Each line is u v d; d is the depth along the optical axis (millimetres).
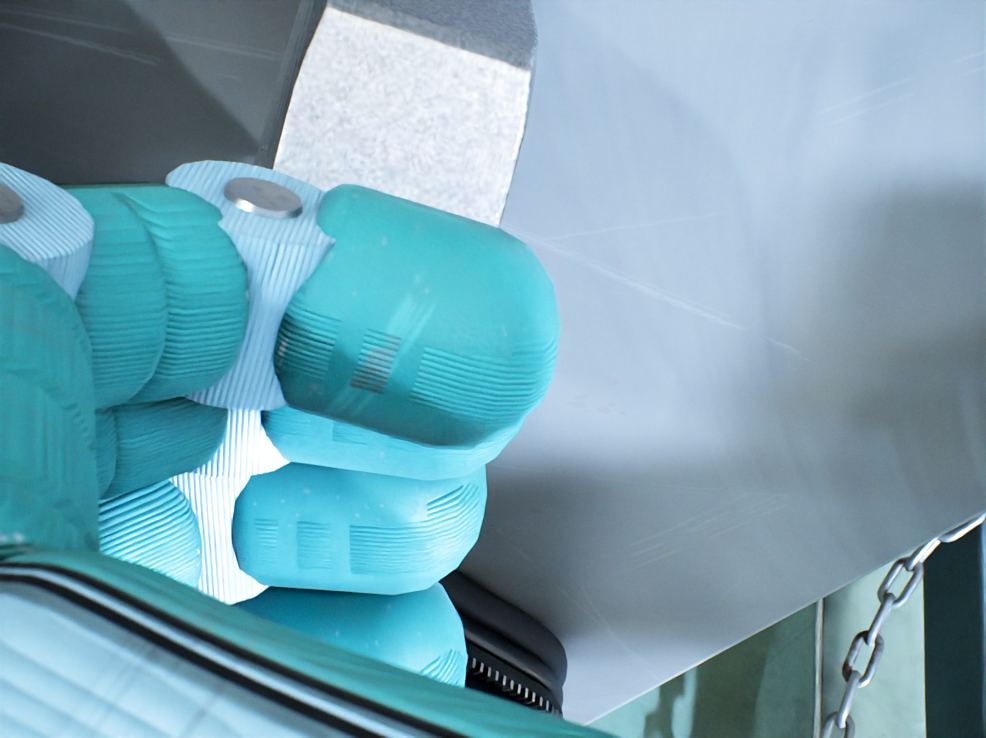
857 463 332
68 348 86
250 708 57
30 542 69
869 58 230
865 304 282
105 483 118
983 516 827
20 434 74
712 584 393
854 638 814
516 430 128
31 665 57
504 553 393
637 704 825
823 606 896
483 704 60
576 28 232
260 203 106
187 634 60
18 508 70
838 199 258
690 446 334
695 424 326
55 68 255
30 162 278
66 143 271
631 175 259
